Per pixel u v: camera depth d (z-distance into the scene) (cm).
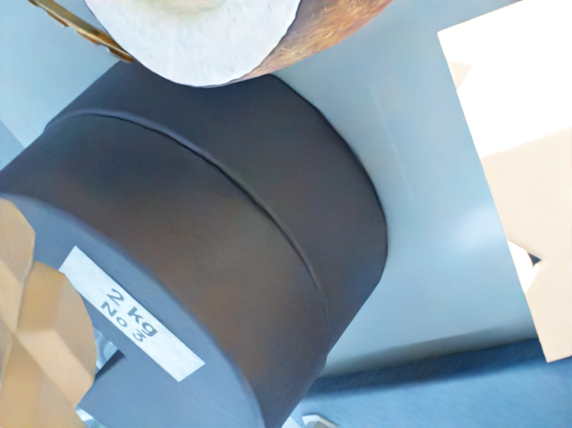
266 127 24.2
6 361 6.7
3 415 6.5
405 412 30.1
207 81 16.7
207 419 24.5
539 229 5.5
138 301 22.2
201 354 22.2
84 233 21.5
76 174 22.5
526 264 5.8
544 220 5.4
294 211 23.7
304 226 23.9
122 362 25.1
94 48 28.7
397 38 22.1
